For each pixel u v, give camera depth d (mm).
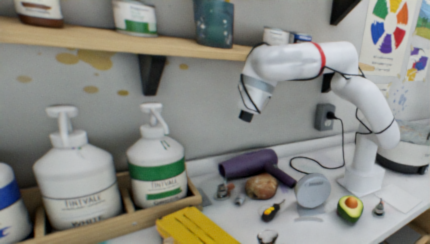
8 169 477
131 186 634
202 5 596
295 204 820
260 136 992
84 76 597
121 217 582
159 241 600
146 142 604
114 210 592
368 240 733
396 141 821
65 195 512
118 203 604
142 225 617
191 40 684
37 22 448
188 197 754
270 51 535
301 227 730
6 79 521
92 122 636
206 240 574
